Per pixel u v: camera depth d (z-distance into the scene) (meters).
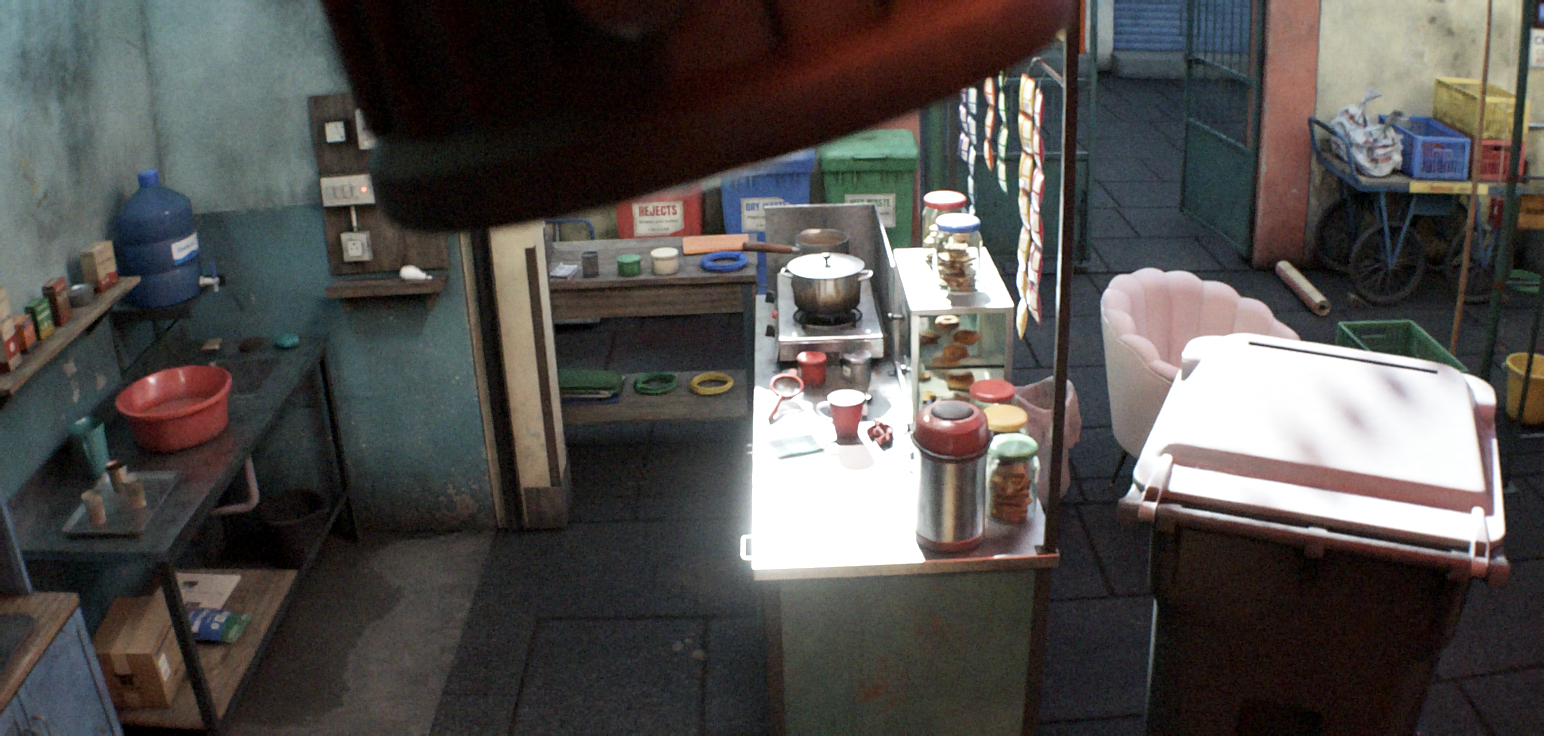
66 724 2.752
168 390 3.792
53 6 3.360
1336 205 6.826
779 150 0.330
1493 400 2.824
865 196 6.372
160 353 4.157
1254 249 7.081
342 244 4.275
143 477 3.423
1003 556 2.837
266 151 4.186
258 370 4.228
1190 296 4.751
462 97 0.341
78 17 3.523
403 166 0.371
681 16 0.305
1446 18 6.491
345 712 3.759
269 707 3.772
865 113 0.333
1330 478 2.615
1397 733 2.656
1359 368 2.935
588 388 5.160
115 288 3.564
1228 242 7.335
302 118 4.145
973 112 3.670
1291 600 2.617
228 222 4.283
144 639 3.340
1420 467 2.578
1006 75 3.135
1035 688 2.993
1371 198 6.924
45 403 3.383
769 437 3.416
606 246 5.144
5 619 2.736
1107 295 4.606
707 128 0.326
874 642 2.938
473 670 3.959
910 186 6.348
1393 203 6.617
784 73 0.326
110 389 3.801
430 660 4.012
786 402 3.608
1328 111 6.726
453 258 4.351
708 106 0.325
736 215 6.407
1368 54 6.590
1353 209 6.951
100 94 3.705
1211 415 2.832
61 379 3.483
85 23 3.572
